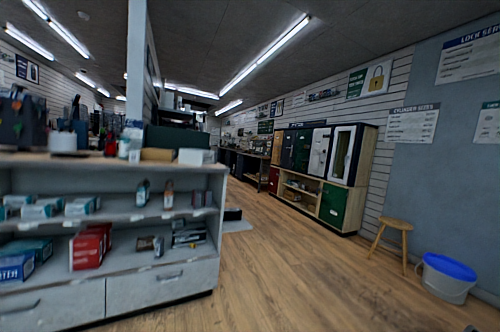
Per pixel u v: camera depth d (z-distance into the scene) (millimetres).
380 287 1465
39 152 858
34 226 764
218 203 1186
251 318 1079
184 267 1050
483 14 1498
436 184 1738
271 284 1366
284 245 1944
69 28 2428
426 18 1604
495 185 1423
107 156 963
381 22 1709
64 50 3161
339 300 1287
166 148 1495
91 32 2467
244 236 2041
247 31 2068
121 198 1162
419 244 1831
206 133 1624
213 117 9309
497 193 1412
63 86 4735
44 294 783
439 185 1718
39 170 1068
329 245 2052
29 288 758
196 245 1177
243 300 1198
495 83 1449
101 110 6914
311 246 1986
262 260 1644
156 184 1364
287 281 1416
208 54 2720
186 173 1451
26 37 2830
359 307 1246
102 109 7203
